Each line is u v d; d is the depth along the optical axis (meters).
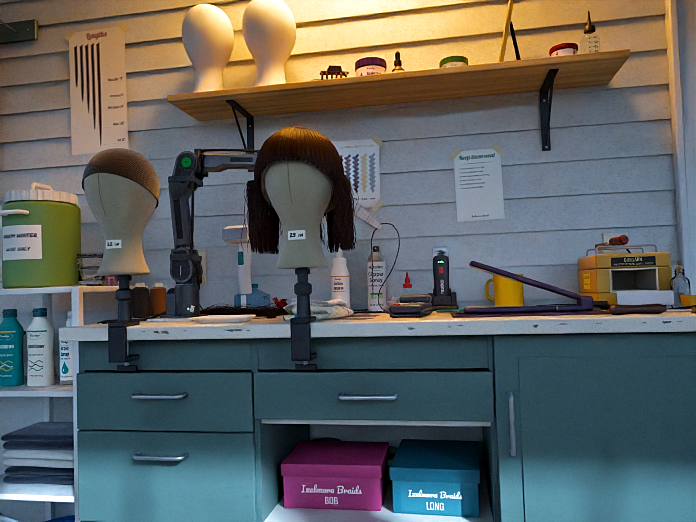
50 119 2.018
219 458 1.324
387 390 1.257
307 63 1.850
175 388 1.349
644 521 1.151
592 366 1.178
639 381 1.161
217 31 1.710
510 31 1.735
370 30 1.813
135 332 1.327
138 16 1.969
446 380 1.234
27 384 1.641
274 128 1.864
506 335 1.214
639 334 1.166
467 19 1.758
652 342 1.161
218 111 1.803
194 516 1.331
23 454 1.630
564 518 1.179
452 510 1.320
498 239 1.725
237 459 1.315
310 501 1.393
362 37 1.815
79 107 1.990
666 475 1.146
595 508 1.169
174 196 1.519
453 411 1.229
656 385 1.154
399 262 1.772
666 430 1.149
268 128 1.868
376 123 1.801
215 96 1.664
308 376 1.291
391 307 1.329
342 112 1.819
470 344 1.246
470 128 1.743
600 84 1.666
